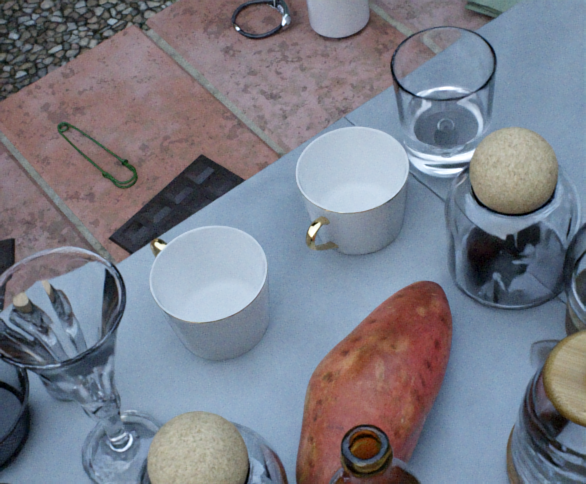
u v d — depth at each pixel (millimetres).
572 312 865
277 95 1256
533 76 1054
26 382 864
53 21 2563
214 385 901
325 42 1296
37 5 2602
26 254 1165
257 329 901
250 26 1326
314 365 901
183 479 712
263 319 903
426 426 858
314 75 1267
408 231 967
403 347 808
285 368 902
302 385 891
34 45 2524
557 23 1090
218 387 899
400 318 833
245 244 911
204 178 1191
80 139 1251
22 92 1305
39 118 1277
